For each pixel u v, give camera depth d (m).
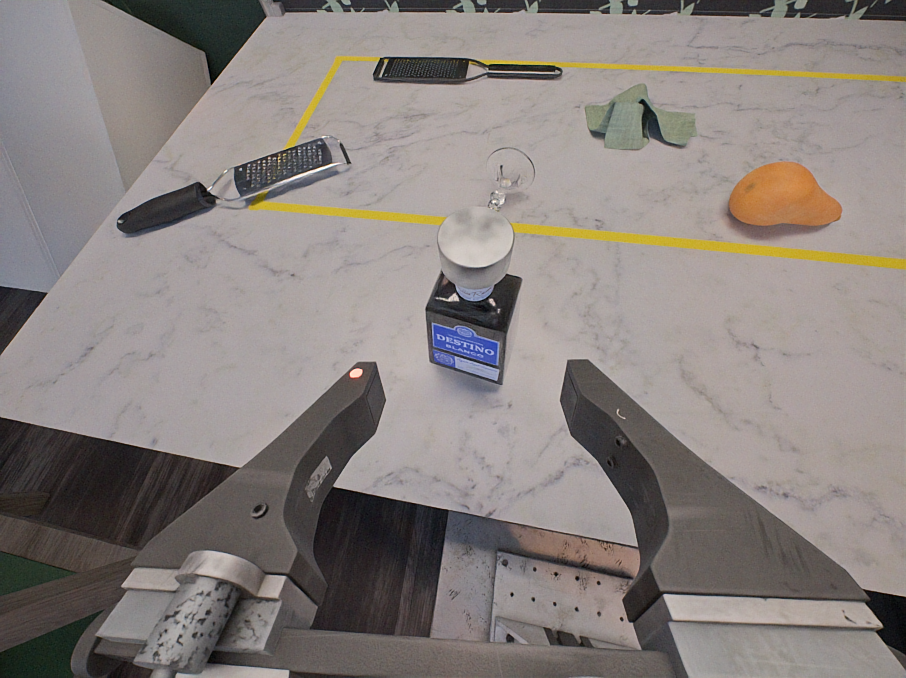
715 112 0.443
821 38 0.505
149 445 0.295
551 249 0.361
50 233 0.887
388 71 0.519
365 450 0.283
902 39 0.492
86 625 0.671
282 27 0.622
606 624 0.403
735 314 0.316
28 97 0.742
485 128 0.457
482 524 0.465
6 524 0.767
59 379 0.329
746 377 0.289
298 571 0.074
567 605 0.413
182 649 0.054
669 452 0.090
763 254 0.342
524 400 0.293
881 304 0.311
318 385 0.310
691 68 0.489
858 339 0.298
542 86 0.491
